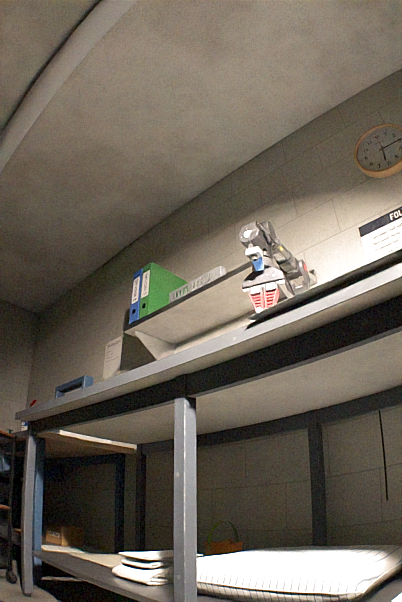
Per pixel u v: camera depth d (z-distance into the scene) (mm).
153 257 2811
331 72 1815
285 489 1453
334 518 1251
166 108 2063
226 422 1549
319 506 1222
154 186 2609
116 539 1892
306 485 1396
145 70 1836
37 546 1555
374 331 690
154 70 1839
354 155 1739
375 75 1794
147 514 1943
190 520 840
